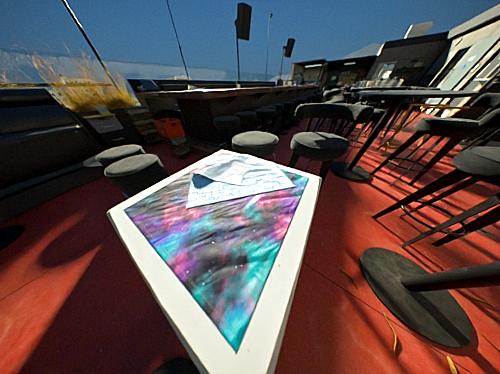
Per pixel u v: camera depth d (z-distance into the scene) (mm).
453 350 597
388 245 990
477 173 622
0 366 606
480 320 668
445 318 669
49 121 1734
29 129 1631
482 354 586
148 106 2588
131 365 596
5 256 1028
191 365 582
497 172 571
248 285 183
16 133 1491
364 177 1665
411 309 700
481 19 4016
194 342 144
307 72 10866
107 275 894
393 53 6604
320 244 1015
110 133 2463
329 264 900
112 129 2289
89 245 1078
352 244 1006
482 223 761
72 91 1965
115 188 1711
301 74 10329
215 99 1891
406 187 1520
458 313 683
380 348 609
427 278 669
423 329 643
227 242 236
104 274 900
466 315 684
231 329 150
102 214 1350
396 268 855
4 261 996
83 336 672
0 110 1475
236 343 142
